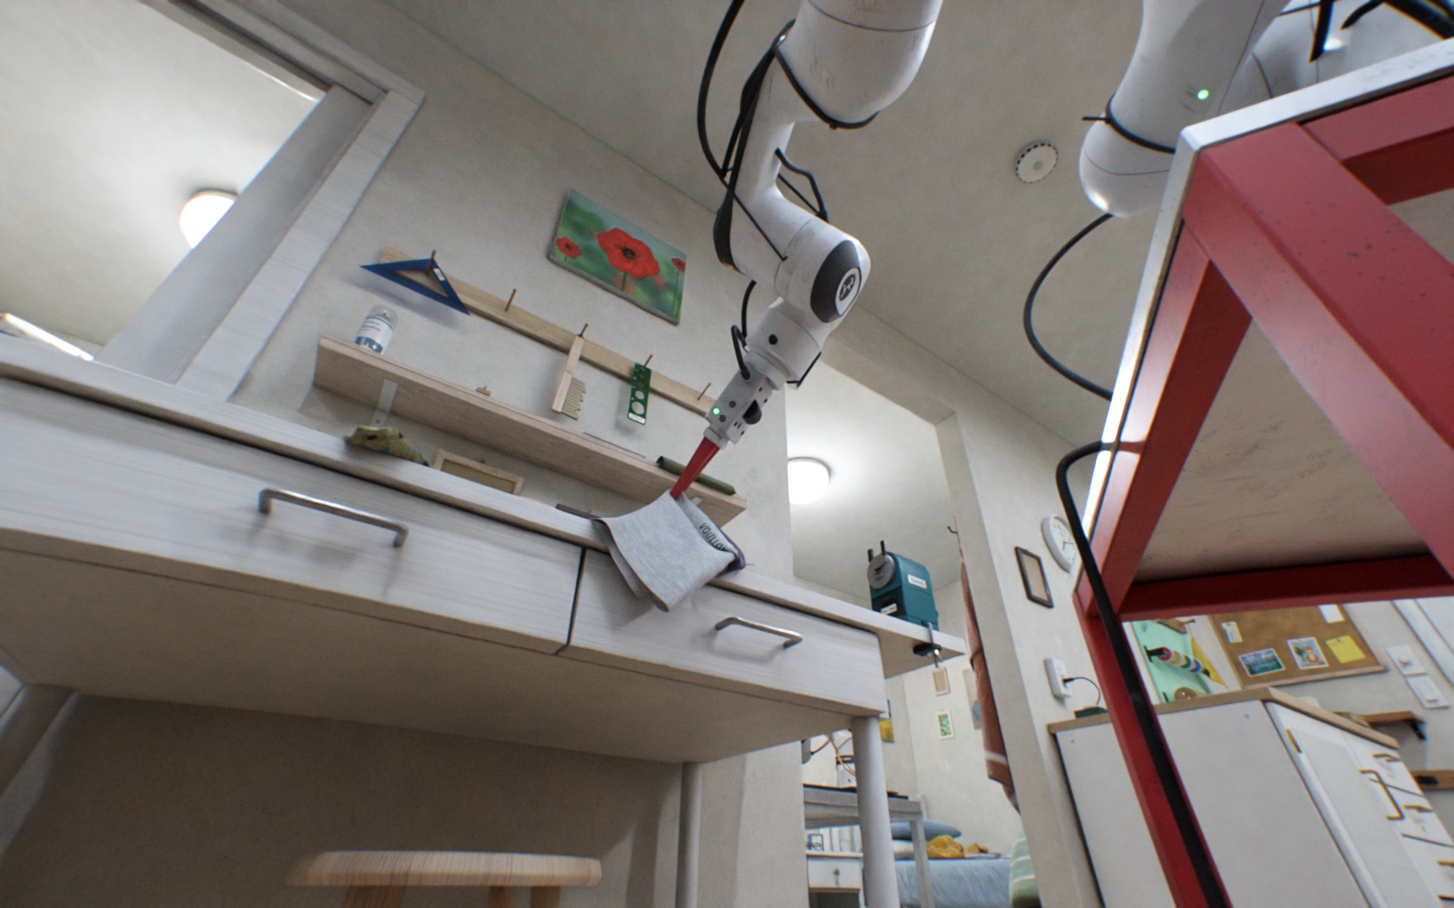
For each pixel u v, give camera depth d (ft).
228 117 6.339
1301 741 4.842
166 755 2.500
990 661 6.775
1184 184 0.779
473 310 4.427
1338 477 1.307
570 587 1.935
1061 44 5.650
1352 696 8.996
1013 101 6.056
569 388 4.452
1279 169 0.678
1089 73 5.846
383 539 1.672
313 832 2.638
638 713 2.550
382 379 3.453
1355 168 0.665
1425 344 0.527
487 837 2.990
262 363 3.410
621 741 3.075
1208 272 0.775
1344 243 0.602
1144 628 8.741
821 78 1.593
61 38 5.843
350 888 2.051
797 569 15.080
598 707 2.476
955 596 15.387
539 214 5.350
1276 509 1.419
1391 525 1.469
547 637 1.815
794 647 2.366
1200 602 1.679
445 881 1.655
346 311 3.852
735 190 2.137
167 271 7.964
